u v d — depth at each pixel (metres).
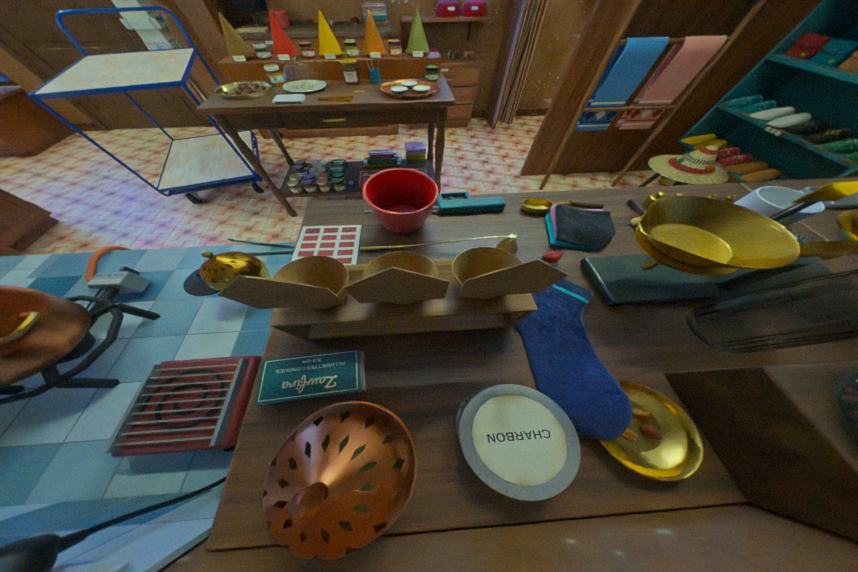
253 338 0.468
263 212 1.790
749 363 0.298
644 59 1.223
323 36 1.135
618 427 0.230
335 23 1.946
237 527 0.216
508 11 1.991
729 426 0.232
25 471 0.350
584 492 0.228
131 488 0.338
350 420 0.172
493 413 0.229
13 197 1.516
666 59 1.272
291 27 1.880
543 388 0.277
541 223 0.453
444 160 2.219
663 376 0.289
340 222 0.459
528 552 0.184
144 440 0.325
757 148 1.584
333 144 2.419
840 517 0.173
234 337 0.470
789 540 0.178
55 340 0.348
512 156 2.254
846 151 1.139
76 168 2.178
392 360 0.303
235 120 1.133
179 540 0.215
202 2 1.620
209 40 1.792
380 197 0.412
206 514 0.262
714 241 0.275
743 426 0.222
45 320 0.339
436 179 1.526
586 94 1.359
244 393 0.361
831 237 0.426
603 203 0.488
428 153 1.782
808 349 0.308
